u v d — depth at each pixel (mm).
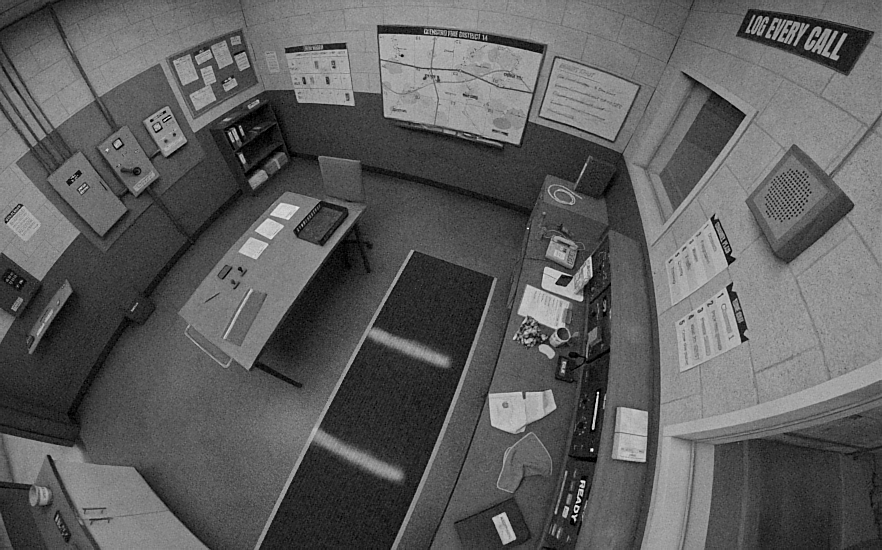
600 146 2039
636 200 1584
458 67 1958
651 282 1190
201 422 1559
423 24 1732
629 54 1347
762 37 410
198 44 1627
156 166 1833
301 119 3001
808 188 311
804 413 273
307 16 1845
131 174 1540
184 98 1808
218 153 2527
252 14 1865
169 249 2300
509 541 794
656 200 1463
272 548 1131
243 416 1649
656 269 1172
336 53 2130
